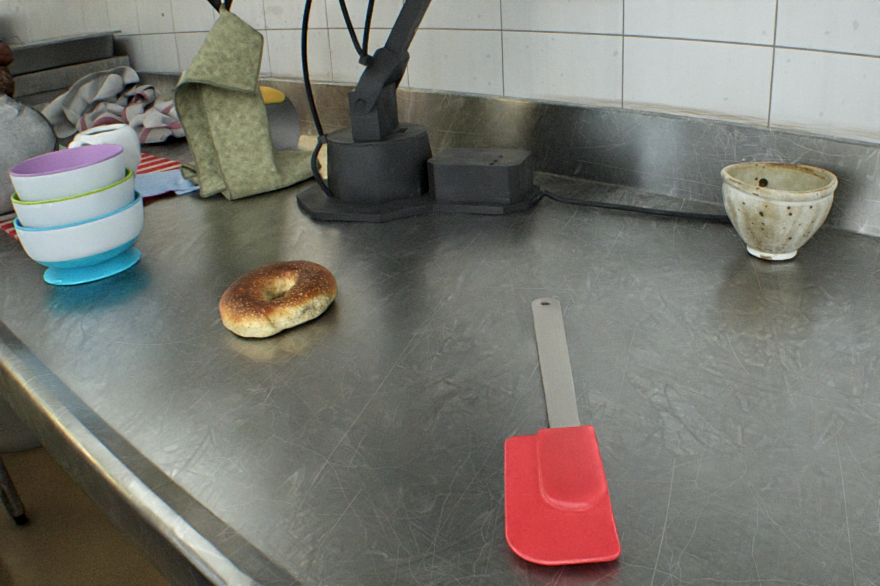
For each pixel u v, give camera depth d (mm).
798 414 450
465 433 433
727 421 444
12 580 1318
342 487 383
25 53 1395
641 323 568
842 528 353
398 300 607
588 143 921
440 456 412
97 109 1339
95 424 421
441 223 791
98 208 623
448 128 1049
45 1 1902
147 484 366
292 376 491
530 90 992
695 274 659
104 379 479
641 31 865
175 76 1465
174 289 628
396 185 831
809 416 448
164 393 465
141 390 467
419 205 820
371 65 783
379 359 515
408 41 811
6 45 1106
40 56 1428
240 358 513
